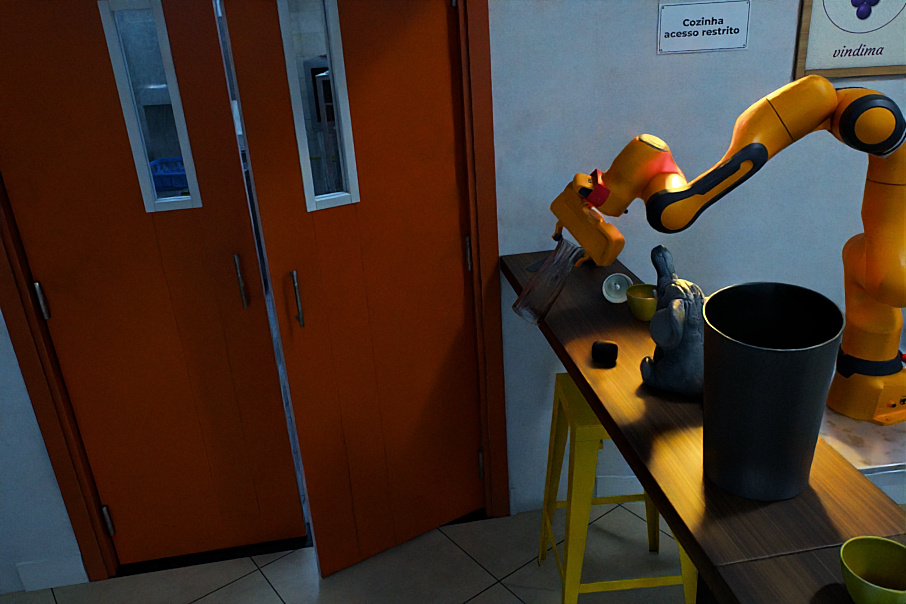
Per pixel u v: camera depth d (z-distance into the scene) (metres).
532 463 2.700
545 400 2.607
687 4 2.106
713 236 2.368
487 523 2.727
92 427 2.410
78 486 2.422
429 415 2.525
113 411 2.401
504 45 2.131
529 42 2.139
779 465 1.133
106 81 2.034
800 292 1.224
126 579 2.570
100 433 2.422
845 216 2.307
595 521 2.701
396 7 2.027
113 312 2.279
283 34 1.888
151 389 2.394
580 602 2.348
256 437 2.521
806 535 1.099
